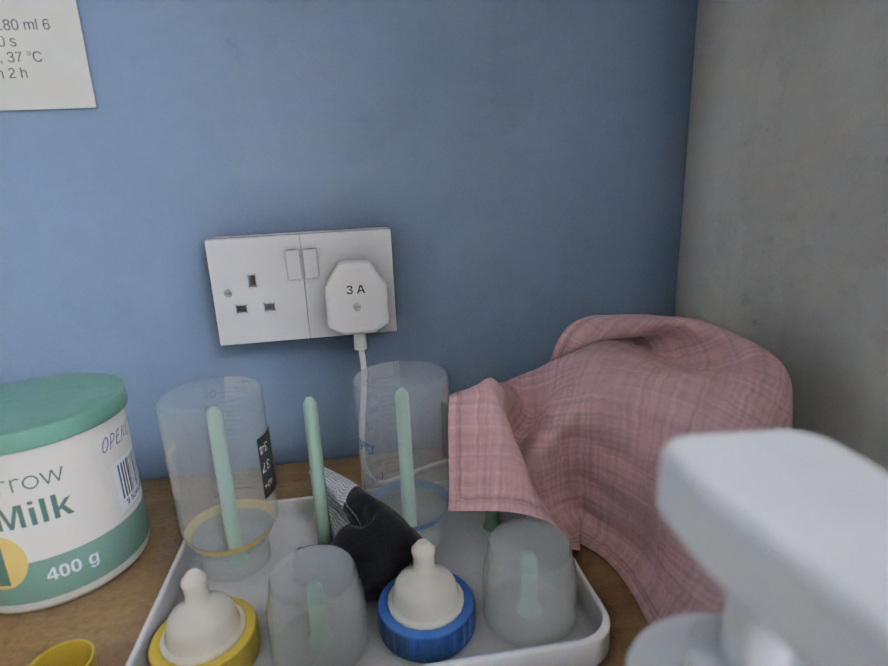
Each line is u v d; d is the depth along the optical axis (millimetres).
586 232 502
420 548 292
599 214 500
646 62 470
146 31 412
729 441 74
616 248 511
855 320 342
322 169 456
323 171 456
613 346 390
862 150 328
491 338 516
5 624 333
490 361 522
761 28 397
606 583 342
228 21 418
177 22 414
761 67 401
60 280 449
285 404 504
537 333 522
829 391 366
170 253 456
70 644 292
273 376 496
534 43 454
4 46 401
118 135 428
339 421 516
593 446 362
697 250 493
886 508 58
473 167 473
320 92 440
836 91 342
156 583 362
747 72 415
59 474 331
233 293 438
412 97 451
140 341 471
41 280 447
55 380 399
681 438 75
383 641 298
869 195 326
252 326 447
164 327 471
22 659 307
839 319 354
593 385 356
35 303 451
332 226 469
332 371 502
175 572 341
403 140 459
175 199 446
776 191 396
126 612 338
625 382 341
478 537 384
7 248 437
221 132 438
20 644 317
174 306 467
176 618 279
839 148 343
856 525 55
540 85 463
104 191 437
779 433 75
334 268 435
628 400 336
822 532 54
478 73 453
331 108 444
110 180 435
